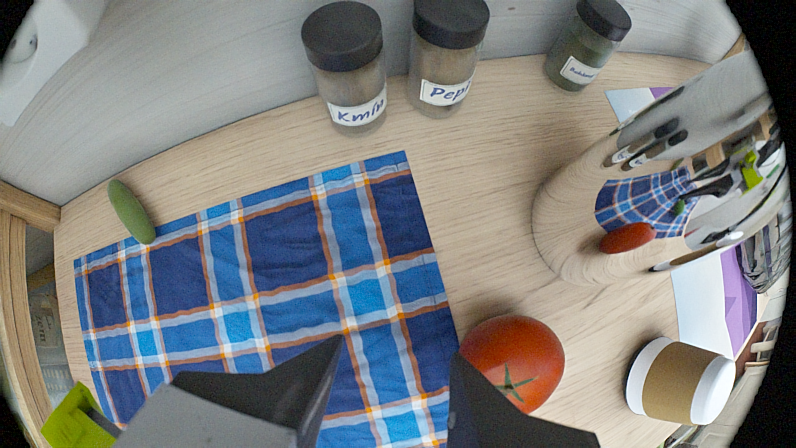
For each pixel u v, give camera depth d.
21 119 0.113
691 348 0.139
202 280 0.223
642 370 0.171
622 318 0.204
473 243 0.221
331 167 0.236
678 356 0.143
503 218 0.224
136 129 0.208
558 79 0.232
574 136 0.235
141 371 0.209
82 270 0.228
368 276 0.218
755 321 0.178
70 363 0.211
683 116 0.078
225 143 0.245
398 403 0.201
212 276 0.223
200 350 0.212
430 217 0.226
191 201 0.236
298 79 0.227
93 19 0.055
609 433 0.185
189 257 0.226
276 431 0.063
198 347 0.212
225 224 0.230
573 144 0.233
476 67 0.250
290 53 0.198
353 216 0.227
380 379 0.205
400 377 0.204
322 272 0.220
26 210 0.184
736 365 0.845
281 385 0.082
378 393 0.203
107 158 0.222
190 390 0.070
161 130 0.224
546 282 0.214
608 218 0.133
